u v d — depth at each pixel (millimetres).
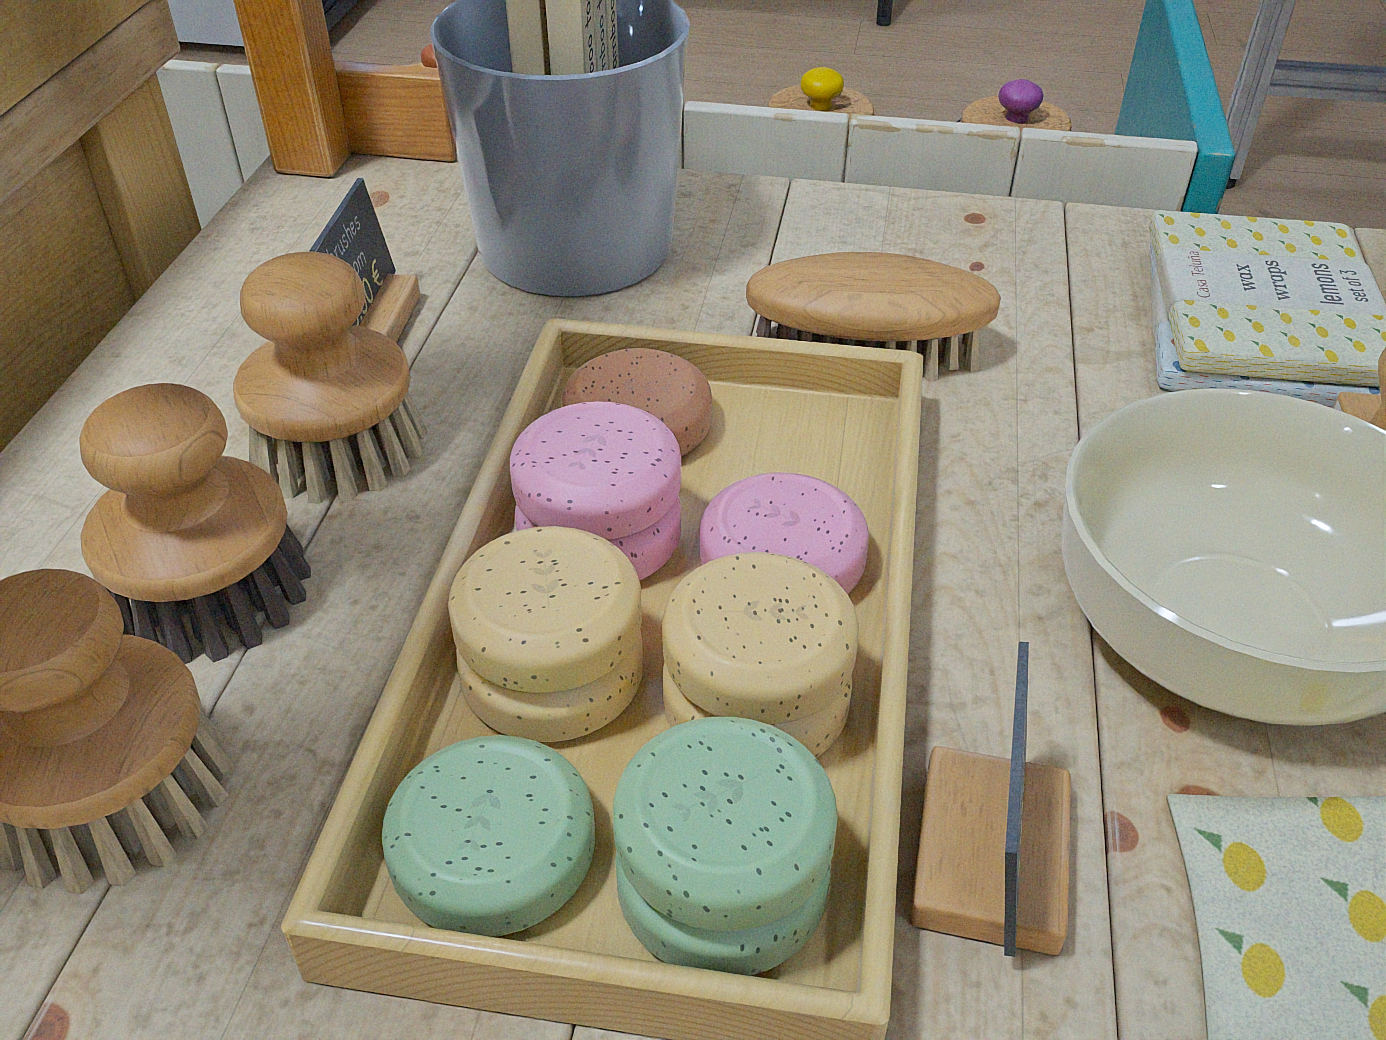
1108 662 456
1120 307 624
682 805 348
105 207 657
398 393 513
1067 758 426
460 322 613
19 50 555
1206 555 489
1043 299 629
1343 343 556
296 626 469
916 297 557
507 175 583
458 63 556
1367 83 2148
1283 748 429
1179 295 583
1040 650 461
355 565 492
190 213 714
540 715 406
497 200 598
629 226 609
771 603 403
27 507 516
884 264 575
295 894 356
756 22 2870
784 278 569
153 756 378
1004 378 581
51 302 625
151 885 390
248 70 776
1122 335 606
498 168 583
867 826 396
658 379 529
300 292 479
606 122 563
